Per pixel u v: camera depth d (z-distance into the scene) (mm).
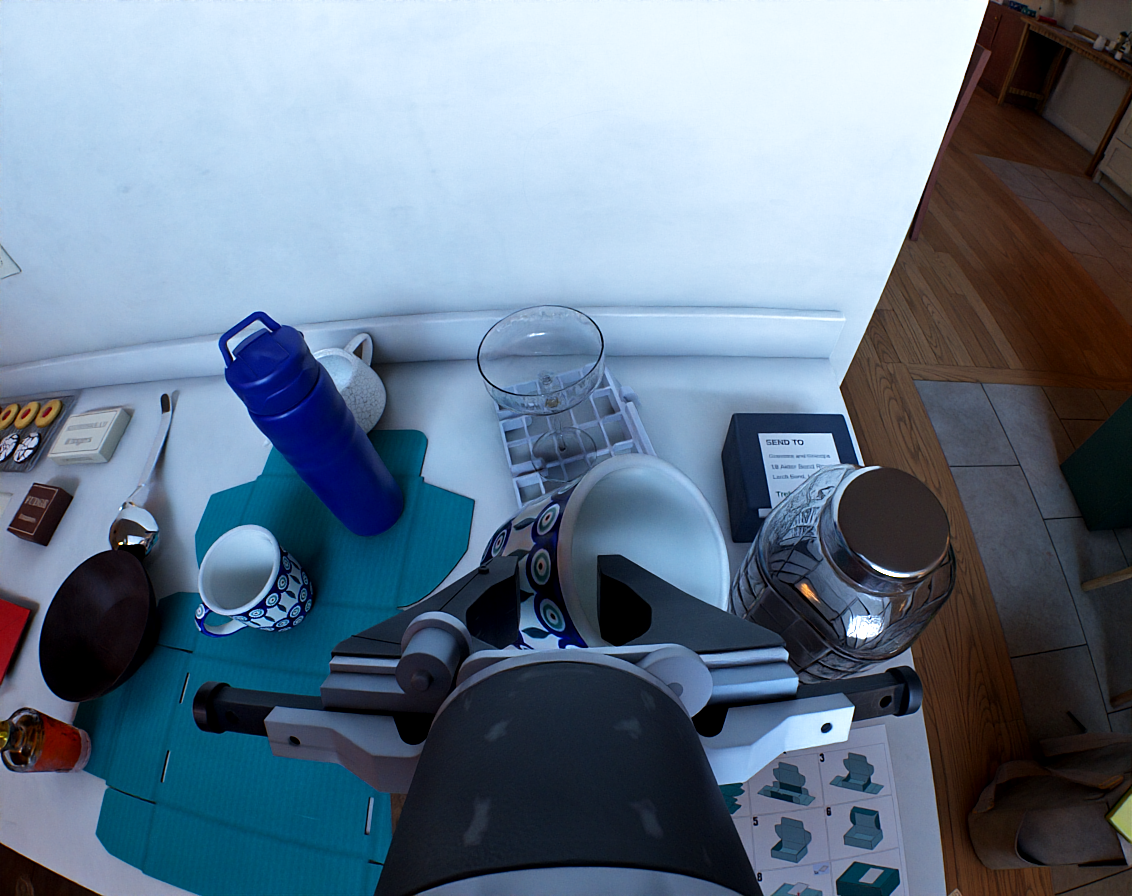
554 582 178
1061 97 3252
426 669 101
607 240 549
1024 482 1361
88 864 320
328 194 493
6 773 358
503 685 84
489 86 408
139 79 356
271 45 356
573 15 355
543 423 606
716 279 587
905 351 1694
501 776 61
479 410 622
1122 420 1114
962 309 1829
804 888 326
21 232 473
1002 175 2621
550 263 577
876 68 367
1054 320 1796
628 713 76
